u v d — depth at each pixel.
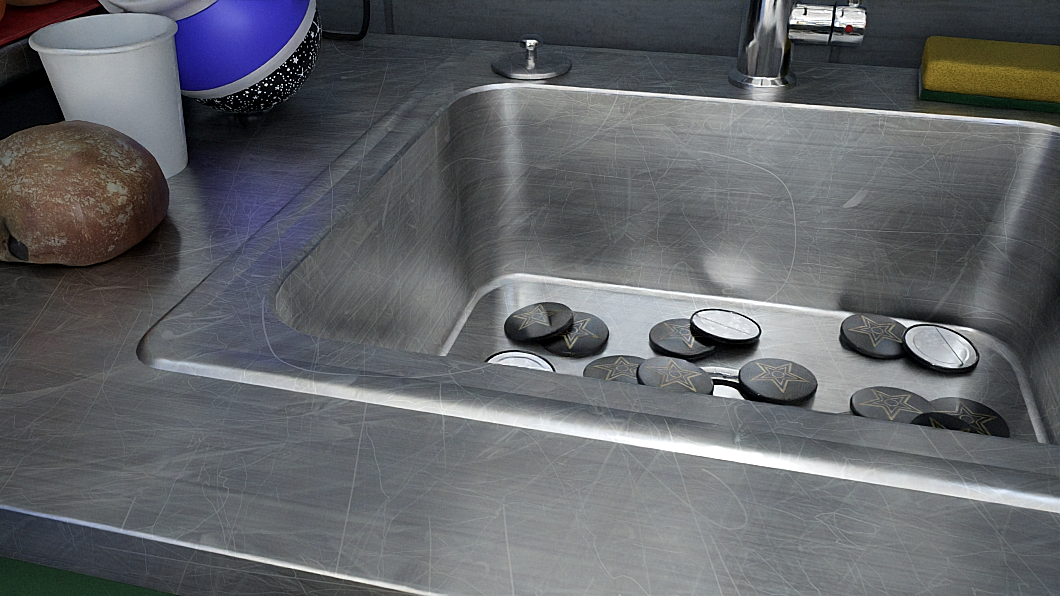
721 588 0.301
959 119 0.663
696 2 0.783
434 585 0.303
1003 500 0.333
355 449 0.362
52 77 0.540
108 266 0.489
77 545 0.337
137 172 0.498
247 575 0.320
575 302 0.775
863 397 0.645
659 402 0.382
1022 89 0.662
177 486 0.345
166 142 0.575
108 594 0.423
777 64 0.704
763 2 0.682
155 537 0.323
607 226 0.769
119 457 0.359
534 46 0.749
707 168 0.725
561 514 0.331
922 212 0.698
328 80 0.751
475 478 0.347
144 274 0.481
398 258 0.621
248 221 0.533
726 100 0.699
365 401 0.387
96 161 0.484
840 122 0.683
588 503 0.335
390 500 0.337
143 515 0.332
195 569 0.326
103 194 0.479
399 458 0.357
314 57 0.665
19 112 0.584
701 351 0.699
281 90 0.654
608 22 0.810
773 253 0.743
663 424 0.367
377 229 0.585
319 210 0.539
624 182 0.748
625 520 0.328
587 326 0.729
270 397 0.391
